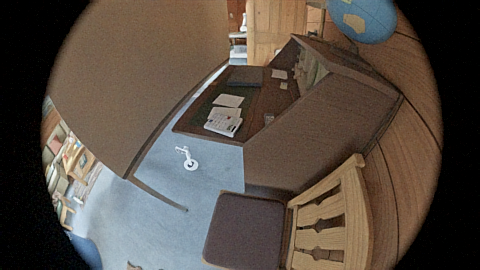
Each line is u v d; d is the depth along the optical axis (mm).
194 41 653
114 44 214
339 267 127
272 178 601
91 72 172
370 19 98
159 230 785
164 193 1037
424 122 76
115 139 324
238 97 697
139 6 216
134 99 386
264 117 558
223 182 1139
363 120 245
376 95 184
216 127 519
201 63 810
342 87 213
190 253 687
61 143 845
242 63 3360
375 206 200
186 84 714
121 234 647
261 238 467
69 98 116
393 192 150
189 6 467
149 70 420
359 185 193
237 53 3420
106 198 867
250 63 1890
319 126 310
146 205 927
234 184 1124
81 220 500
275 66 1036
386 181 189
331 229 233
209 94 737
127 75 321
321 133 324
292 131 350
